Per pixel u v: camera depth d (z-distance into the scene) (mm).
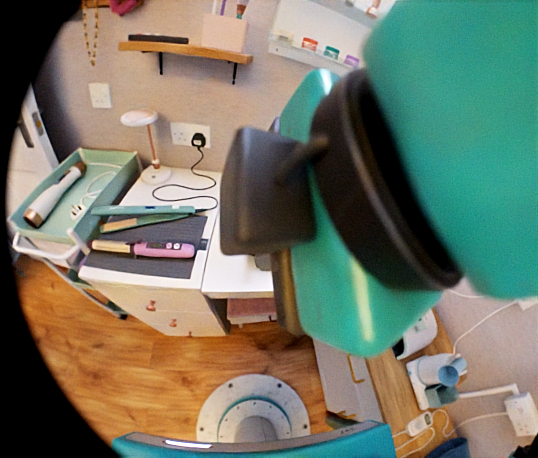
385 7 403
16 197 248
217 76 458
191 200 528
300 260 53
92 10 176
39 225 213
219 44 322
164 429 400
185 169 615
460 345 559
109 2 177
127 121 330
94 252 286
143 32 294
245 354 809
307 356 908
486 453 283
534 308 362
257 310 639
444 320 651
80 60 245
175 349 682
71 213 281
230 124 575
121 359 514
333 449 183
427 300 50
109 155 452
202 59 410
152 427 379
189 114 509
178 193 526
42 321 343
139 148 520
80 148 384
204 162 645
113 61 305
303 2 368
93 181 391
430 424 430
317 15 400
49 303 423
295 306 59
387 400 388
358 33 454
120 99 387
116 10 202
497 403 353
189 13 311
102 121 400
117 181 408
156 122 485
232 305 613
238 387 652
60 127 325
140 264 331
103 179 417
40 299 393
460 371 320
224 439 422
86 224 289
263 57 457
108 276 277
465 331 556
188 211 462
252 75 486
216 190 599
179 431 424
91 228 307
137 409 401
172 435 397
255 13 365
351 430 229
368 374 468
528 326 364
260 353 840
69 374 303
